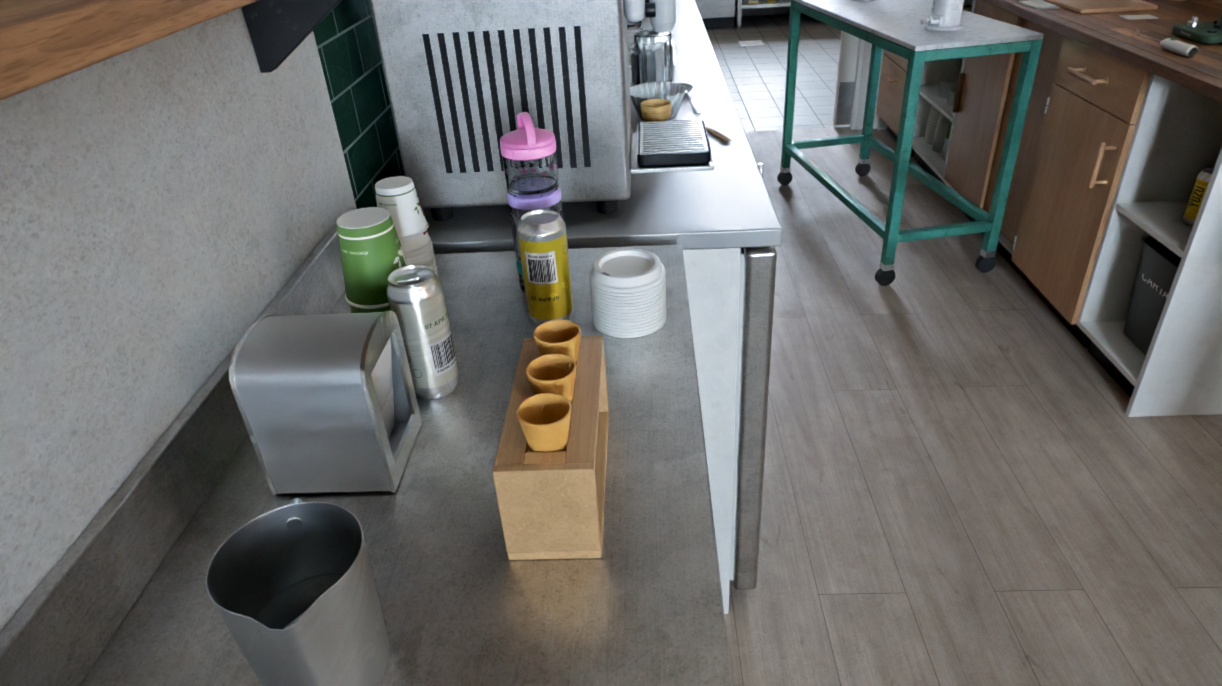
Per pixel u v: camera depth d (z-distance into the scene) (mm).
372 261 839
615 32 1122
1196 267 1927
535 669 574
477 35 1128
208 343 793
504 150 964
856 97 4366
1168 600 1656
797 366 2471
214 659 596
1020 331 2574
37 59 322
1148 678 1508
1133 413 2166
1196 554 1755
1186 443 2069
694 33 2530
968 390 2317
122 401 662
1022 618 1637
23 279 562
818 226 3362
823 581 1747
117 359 658
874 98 3626
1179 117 2069
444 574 655
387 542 690
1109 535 1816
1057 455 2056
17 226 558
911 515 1903
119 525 630
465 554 673
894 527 1873
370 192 1268
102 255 644
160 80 729
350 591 513
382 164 1330
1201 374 2093
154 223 713
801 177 3866
